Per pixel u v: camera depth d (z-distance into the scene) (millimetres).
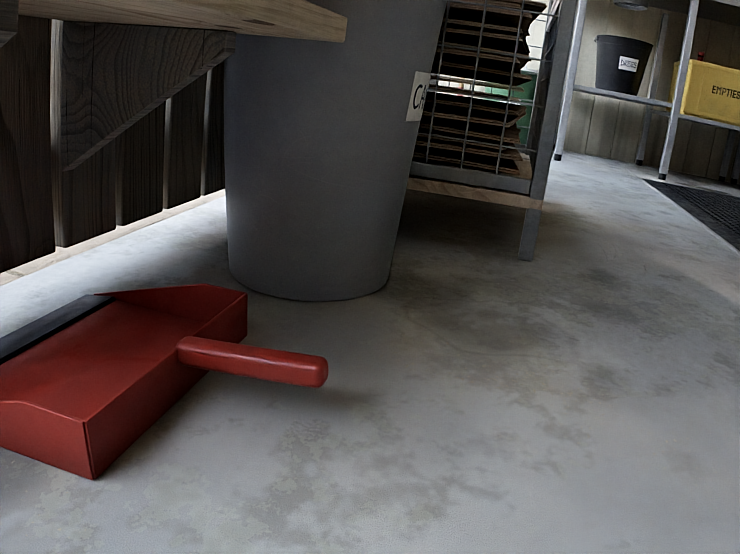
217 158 864
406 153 670
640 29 2864
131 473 326
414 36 598
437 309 691
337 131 584
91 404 377
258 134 583
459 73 1185
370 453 401
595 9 2863
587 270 944
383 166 636
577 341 656
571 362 600
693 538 348
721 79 2437
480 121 949
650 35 2866
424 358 563
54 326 465
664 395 550
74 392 385
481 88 3037
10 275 562
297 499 339
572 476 407
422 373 533
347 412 449
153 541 279
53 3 281
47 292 541
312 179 595
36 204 490
